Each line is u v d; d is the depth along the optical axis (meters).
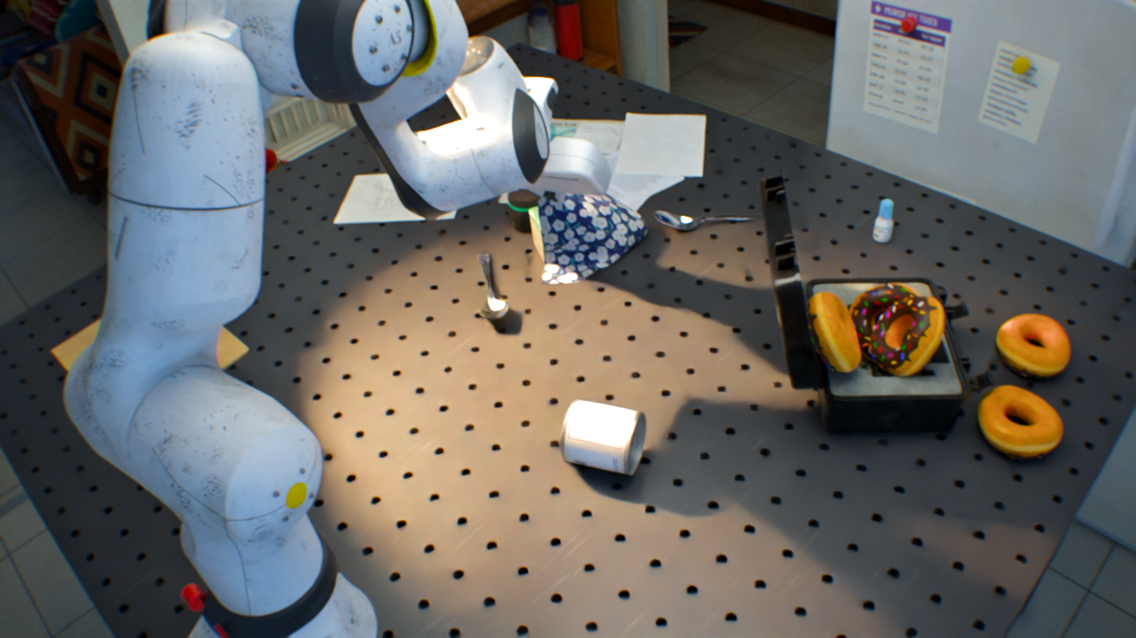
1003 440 0.957
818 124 3.199
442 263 1.354
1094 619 1.670
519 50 1.907
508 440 1.076
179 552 0.989
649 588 0.906
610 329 1.208
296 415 1.140
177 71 0.536
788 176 1.445
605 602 0.898
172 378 0.638
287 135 2.246
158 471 0.607
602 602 0.898
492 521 0.988
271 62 0.592
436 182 0.976
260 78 0.611
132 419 0.623
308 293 1.331
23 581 1.986
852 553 0.910
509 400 1.126
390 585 0.936
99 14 3.332
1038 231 1.281
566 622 0.885
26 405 1.202
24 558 2.039
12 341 1.318
